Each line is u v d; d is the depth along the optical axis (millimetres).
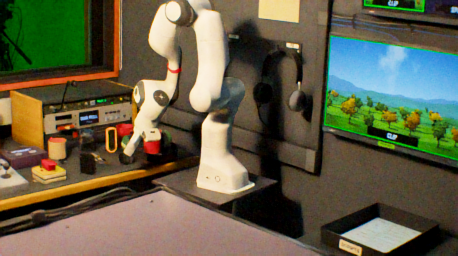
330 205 2378
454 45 1897
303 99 2318
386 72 2013
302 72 2321
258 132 2593
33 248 1123
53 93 2807
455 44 1894
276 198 2589
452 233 2000
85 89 2916
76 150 2774
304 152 2383
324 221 2412
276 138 2513
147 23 3066
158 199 1395
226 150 2262
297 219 2518
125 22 3206
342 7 2195
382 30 2087
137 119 2419
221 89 2175
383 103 2040
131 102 2983
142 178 2622
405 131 1993
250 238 1213
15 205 2175
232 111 2257
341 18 2199
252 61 2570
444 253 1861
